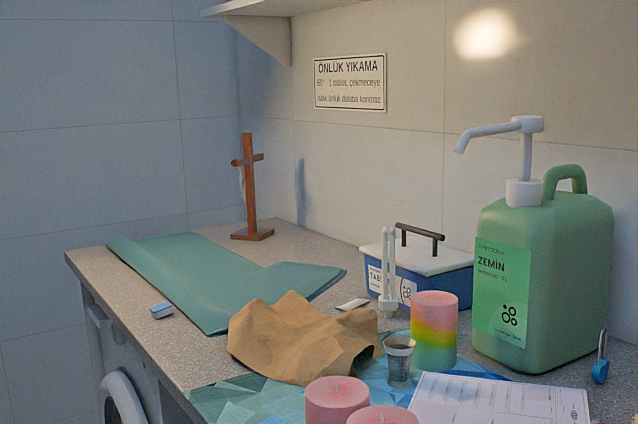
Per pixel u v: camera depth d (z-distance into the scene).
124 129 1.804
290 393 0.811
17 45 1.604
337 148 1.535
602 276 0.869
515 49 1.030
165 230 1.933
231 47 1.937
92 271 1.367
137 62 1.787
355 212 1.510
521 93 1.035
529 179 0.828
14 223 1.685
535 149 1.028
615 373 0.839
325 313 1.091
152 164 1.870
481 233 0.864
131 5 1.746
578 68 0.935
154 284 1.236
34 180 1.693
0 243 1.674
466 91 1.140
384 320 1.052
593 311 0.874
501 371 0.858
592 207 0.843
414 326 0.861
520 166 0.828
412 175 1.308
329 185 1.592
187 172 1.937
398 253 1.110
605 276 0.874
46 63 1.653
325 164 1.593
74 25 1.673
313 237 1.615
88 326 1.596
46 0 1.622
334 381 0.635
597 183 0.938
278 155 1.803
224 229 1.727
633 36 0.852
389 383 0.826
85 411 1.896
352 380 0.636
